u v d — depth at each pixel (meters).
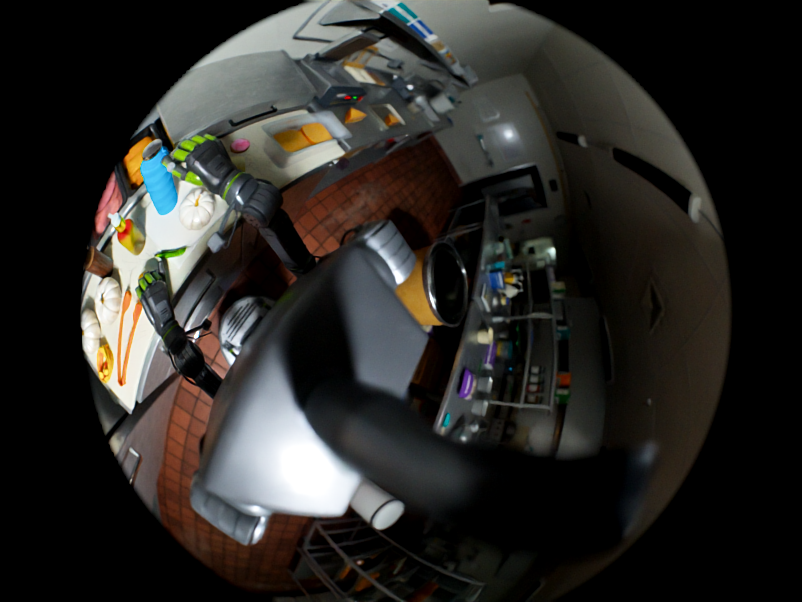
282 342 0.116
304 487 0.102
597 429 1.449
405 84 0.817
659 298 0.550
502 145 2.691
